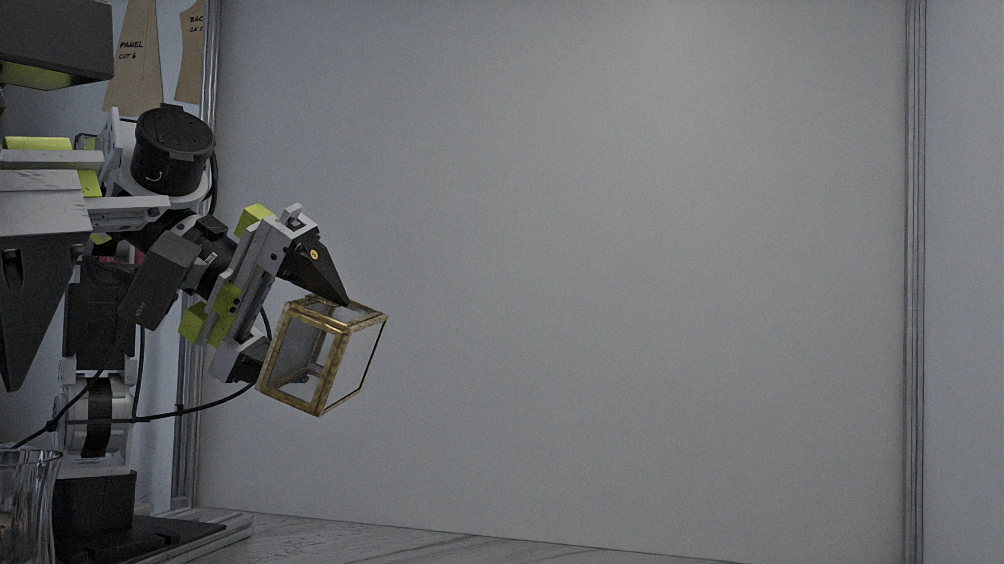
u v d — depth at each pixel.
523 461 1.175
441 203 1.232
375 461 1.237
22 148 0.397
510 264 1.197
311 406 0.667
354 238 1.267
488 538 1.172
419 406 1.223
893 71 1.070
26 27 0.313
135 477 0.985
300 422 1.275
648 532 1.122
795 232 1.092
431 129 1.243
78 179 0.384
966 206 0.838
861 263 1.067
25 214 0.362
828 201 1.083
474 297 1.209
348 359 0.691
